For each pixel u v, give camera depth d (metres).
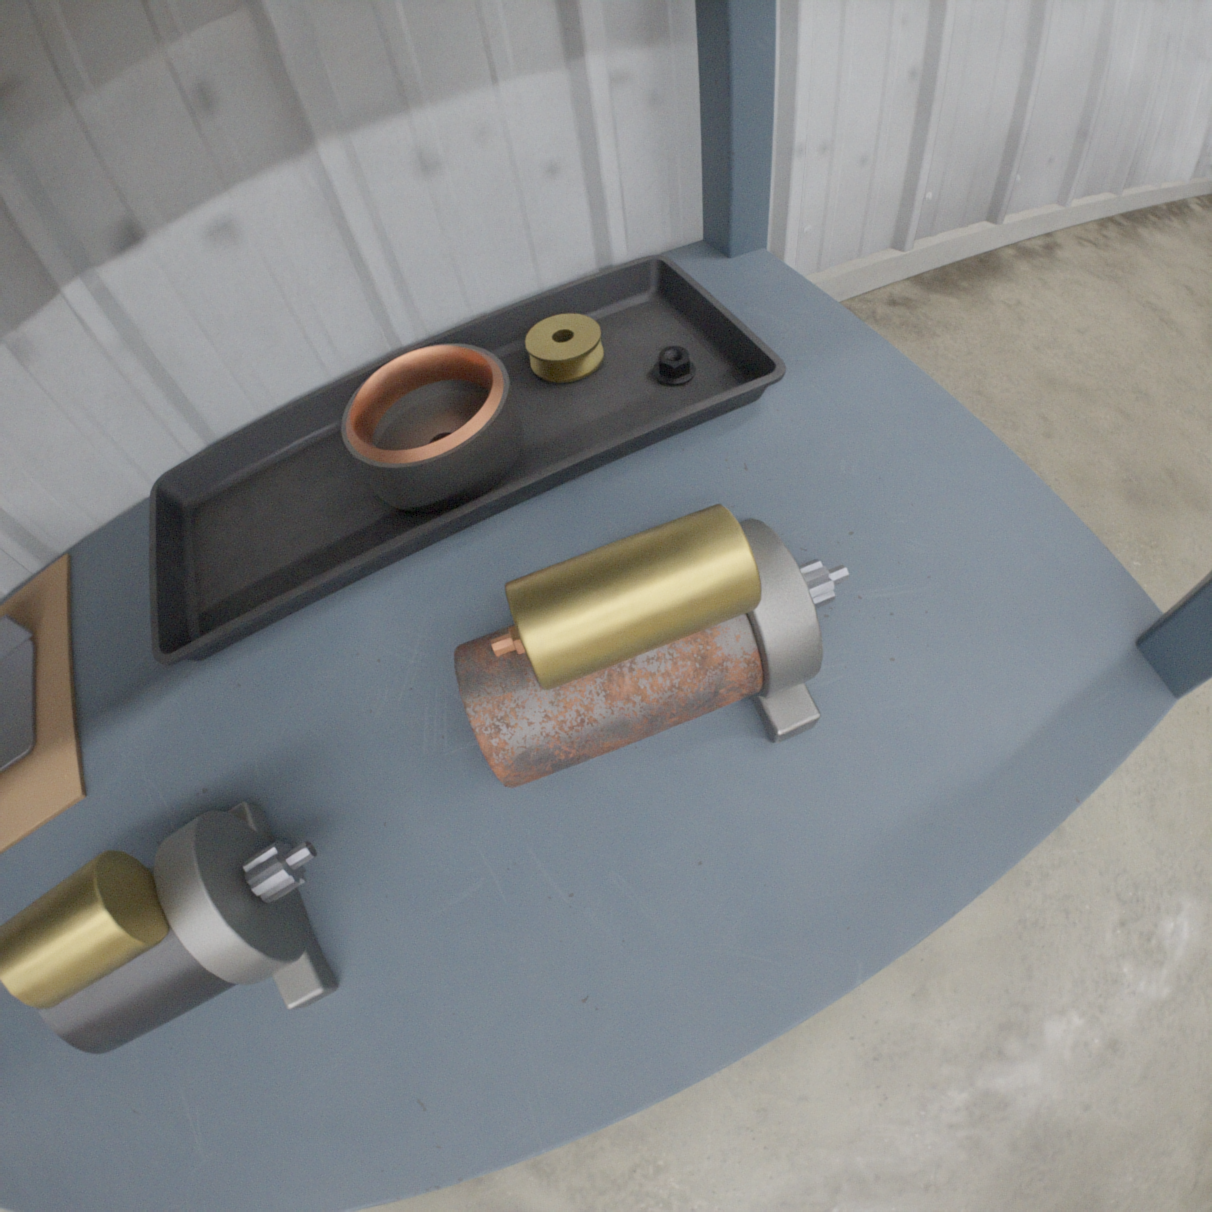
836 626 0.373
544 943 0.302
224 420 0.537
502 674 0.293
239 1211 0.221
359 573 0.414
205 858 0.258
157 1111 0.252
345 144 0.396
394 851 0.333
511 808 0.340
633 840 0.325
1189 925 0.374
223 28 0.284
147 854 0.341
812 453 0.441
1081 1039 0.353
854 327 0.507
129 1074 0.264
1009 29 0.521
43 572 0.475
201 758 0.373
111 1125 0.242
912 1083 0.367
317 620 0.416
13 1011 0.278
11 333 0.352
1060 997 0.376
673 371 0.477
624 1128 0.379
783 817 0.321
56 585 0.464
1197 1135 0.257
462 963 0.300
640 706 0.296
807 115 0.541
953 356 0.729
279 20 0.291
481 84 0.415
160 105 0.304
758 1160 0.354
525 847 0.329
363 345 0.558
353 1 0.316
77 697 0.408
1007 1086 0.349
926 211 0.751
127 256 0.375
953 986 0.400
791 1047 0.397
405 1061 0.274
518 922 0.309
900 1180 0.326
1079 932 0.399
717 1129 0.371
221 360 0.491
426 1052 0.276
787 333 0.509
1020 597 0.366
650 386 0.489
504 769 0.295
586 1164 0.366
